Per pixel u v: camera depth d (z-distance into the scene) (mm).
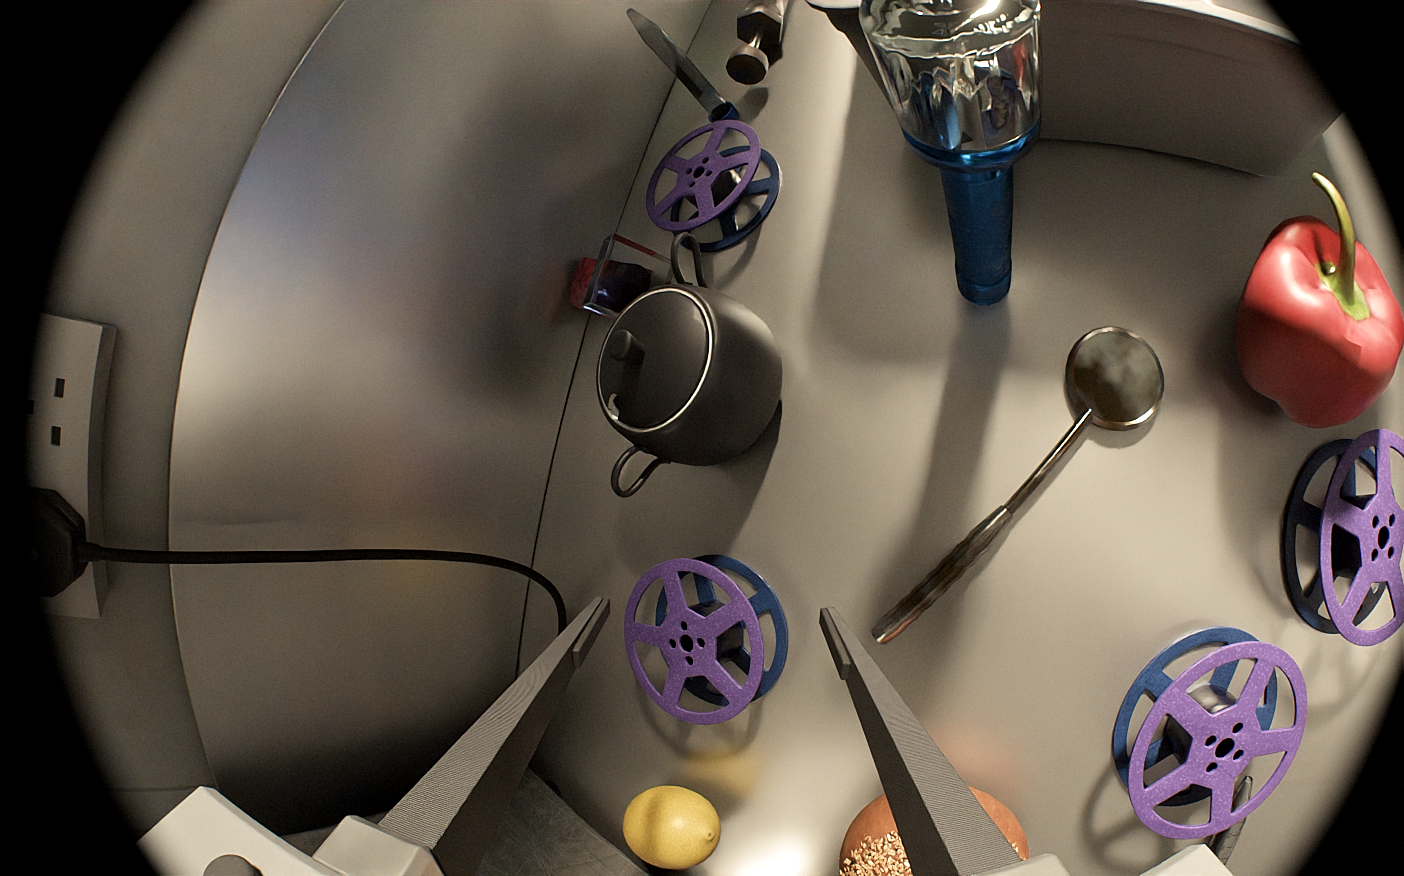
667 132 330
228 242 124
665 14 300
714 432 209
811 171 251
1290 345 77
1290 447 104
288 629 185
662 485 283
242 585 160
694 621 223
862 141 234
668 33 311
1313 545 92
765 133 274
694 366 194
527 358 306
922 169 213
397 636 253
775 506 241
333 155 155
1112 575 150
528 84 235
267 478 170
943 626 188
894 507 207
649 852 194
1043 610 165
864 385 222
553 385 331
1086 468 162
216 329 131
